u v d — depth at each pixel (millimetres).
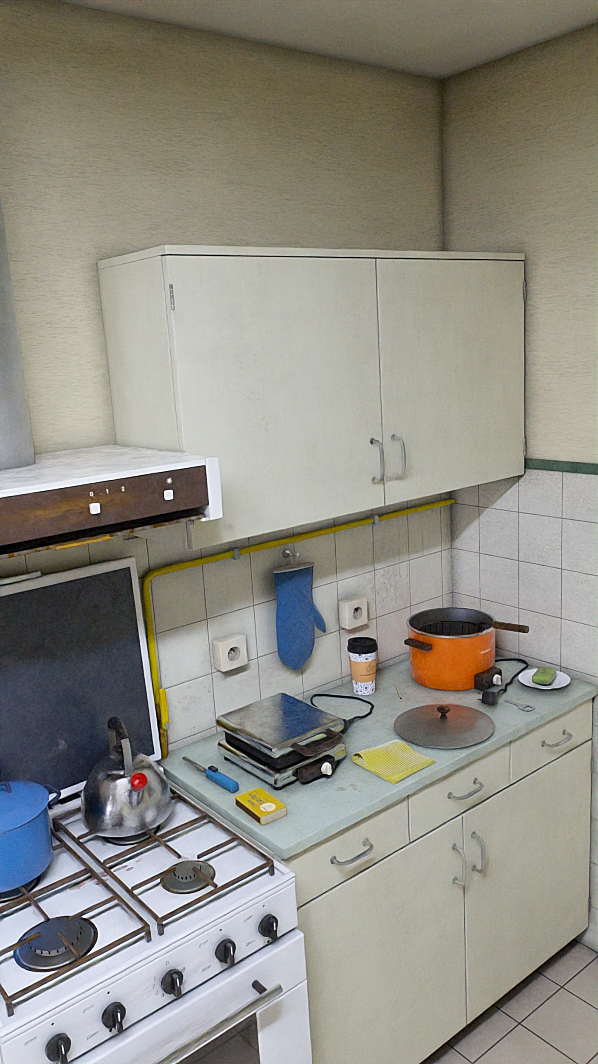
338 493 2032
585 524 2366
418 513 2650
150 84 1911
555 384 2357
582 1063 2226
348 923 1912
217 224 2068
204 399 1761
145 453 1746
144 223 1947
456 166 2479
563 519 2419
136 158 1914
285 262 1843
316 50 2153
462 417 2274
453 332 2207
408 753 2082
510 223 2374
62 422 1889
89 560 1970
